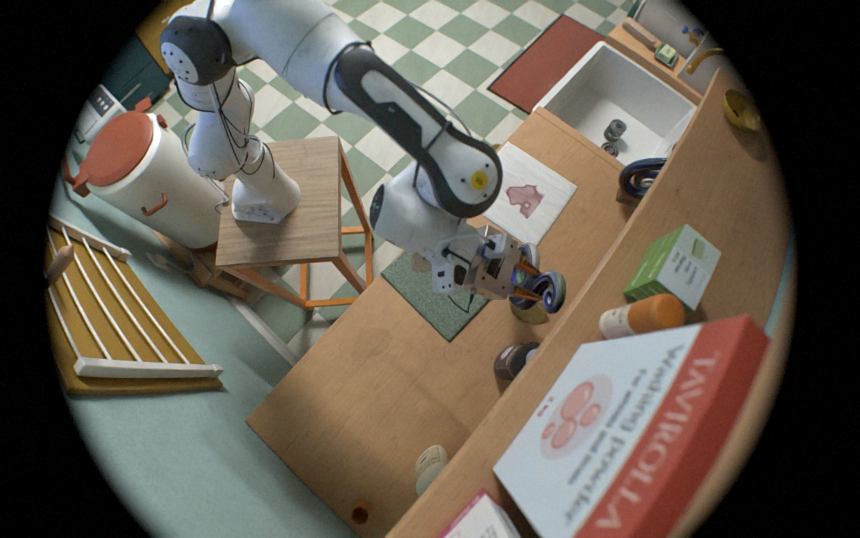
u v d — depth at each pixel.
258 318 1.751
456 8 2.463
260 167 0.802
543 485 0.254
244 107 0.673
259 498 0.603
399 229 0.483
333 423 0.814
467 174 0.397
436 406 0.827
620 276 0.432
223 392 0.854
